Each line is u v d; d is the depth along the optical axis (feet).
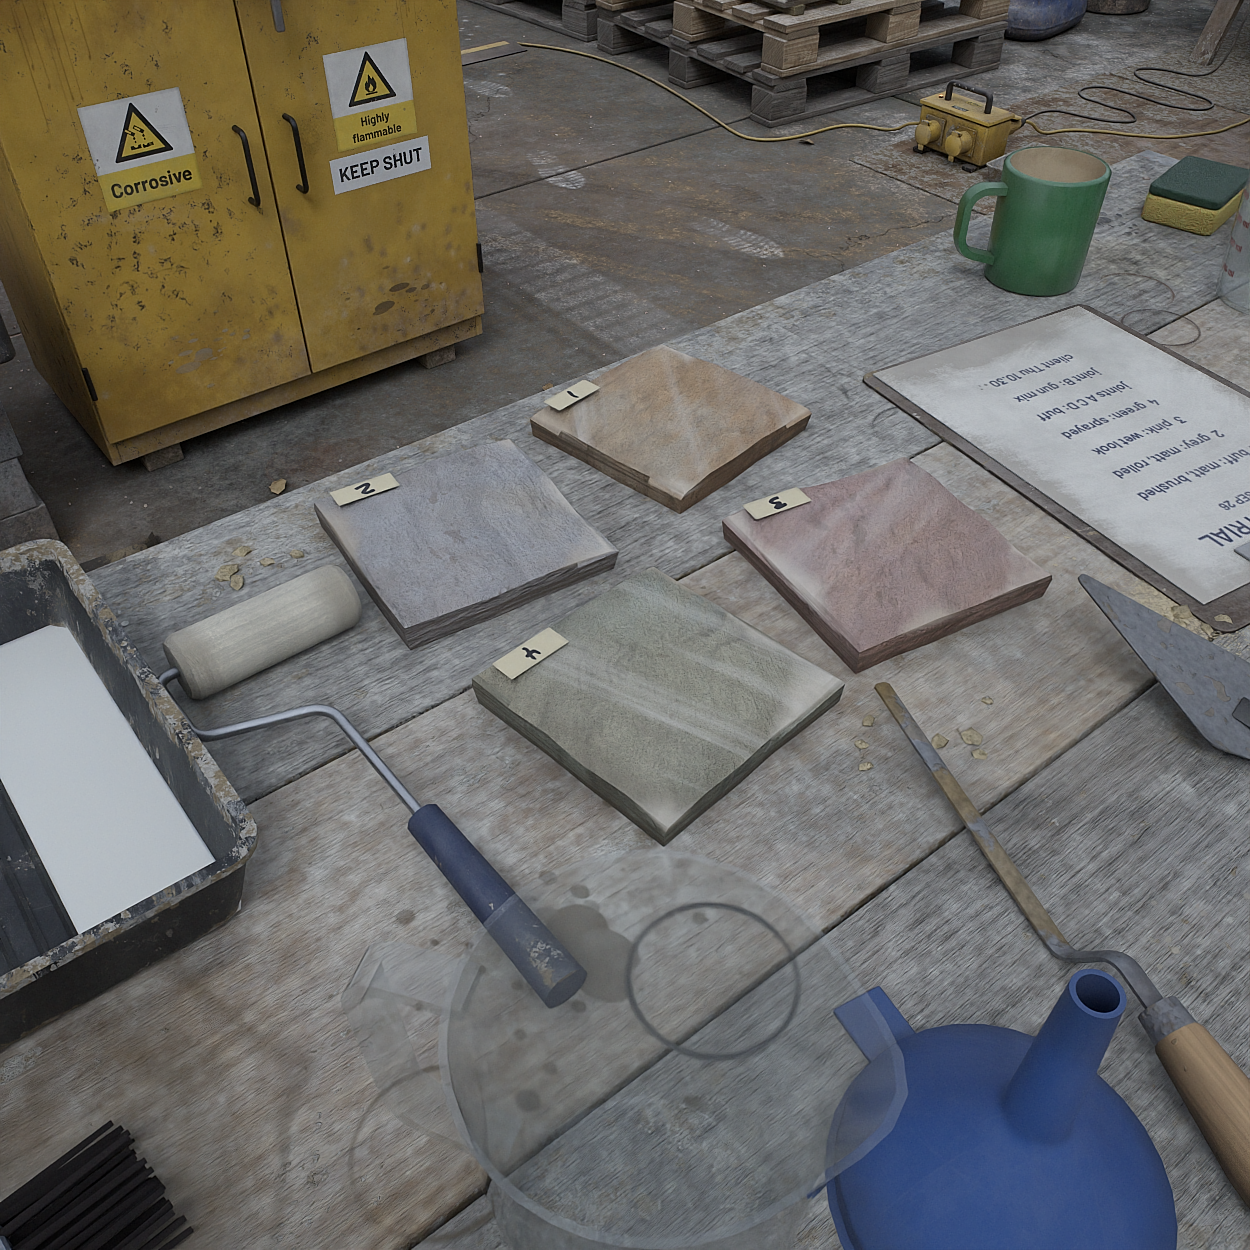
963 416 2.663
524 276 9.171
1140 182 3.698
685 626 2.057
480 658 2.098
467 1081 1.513
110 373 6.581
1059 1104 1.189
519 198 10.300
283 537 2.361
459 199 7.387
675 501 2.396
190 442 7.449
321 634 2.073
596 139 11.359
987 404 2.700
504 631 2.151
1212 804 1.847
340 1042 1.554
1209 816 1.829
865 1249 1.324
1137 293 3.137
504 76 12.766
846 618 2.081
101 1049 1.547
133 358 6.618
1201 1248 1.361
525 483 2.382
